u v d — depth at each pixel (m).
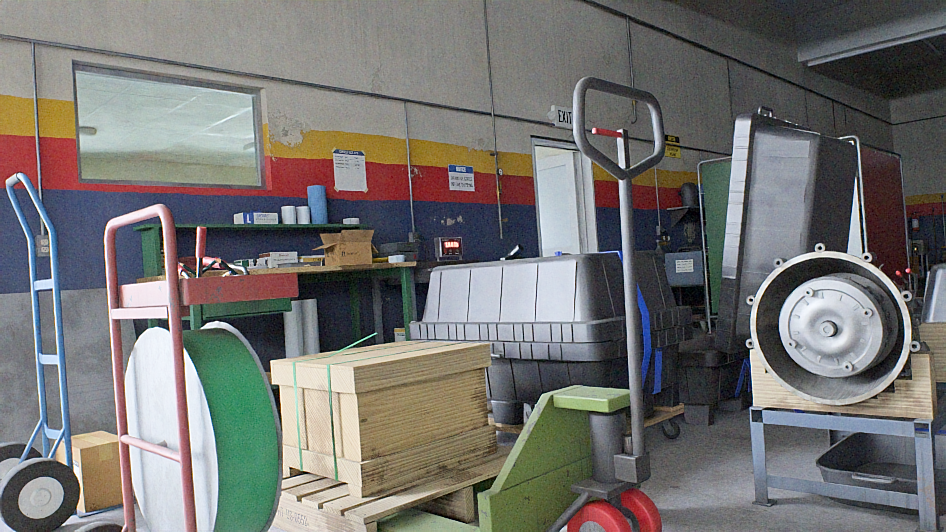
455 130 5.957
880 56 14.718
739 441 2.928
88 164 8.625
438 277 3.181
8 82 3.615
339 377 2.148
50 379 3.549
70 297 3.760
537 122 6.694
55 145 3.764
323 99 5.024
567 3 7.215
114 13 4.017
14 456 2.665
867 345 1.941
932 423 1.838
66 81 3.818
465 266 3.078
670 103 8.647
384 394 2.196
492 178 6.255
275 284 1.674
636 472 1.727
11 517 2.267
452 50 5.982
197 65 4.322
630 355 1.744
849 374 1.978
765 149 2.977
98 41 3.948
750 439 2.946
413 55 5.662
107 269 1.798
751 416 2.171
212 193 4.394
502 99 6.409
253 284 1.634
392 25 5.520
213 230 4.386
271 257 4.480
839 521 1.973
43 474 2.343
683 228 8.706
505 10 6.507
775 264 2.079
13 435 3.349
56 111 3.775
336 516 2.018
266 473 1.589
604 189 7.507
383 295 5.317
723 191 6.810
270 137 4.705
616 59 7.822
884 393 1.927
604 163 1.670
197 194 4.324
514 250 3.201
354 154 5.192
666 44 8.663
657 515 1.815
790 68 11.686
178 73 4.275
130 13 4.083
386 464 2.164
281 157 4.758
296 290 1.714
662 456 2.792
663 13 8.655
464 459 2.408
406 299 4.601
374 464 2.132
